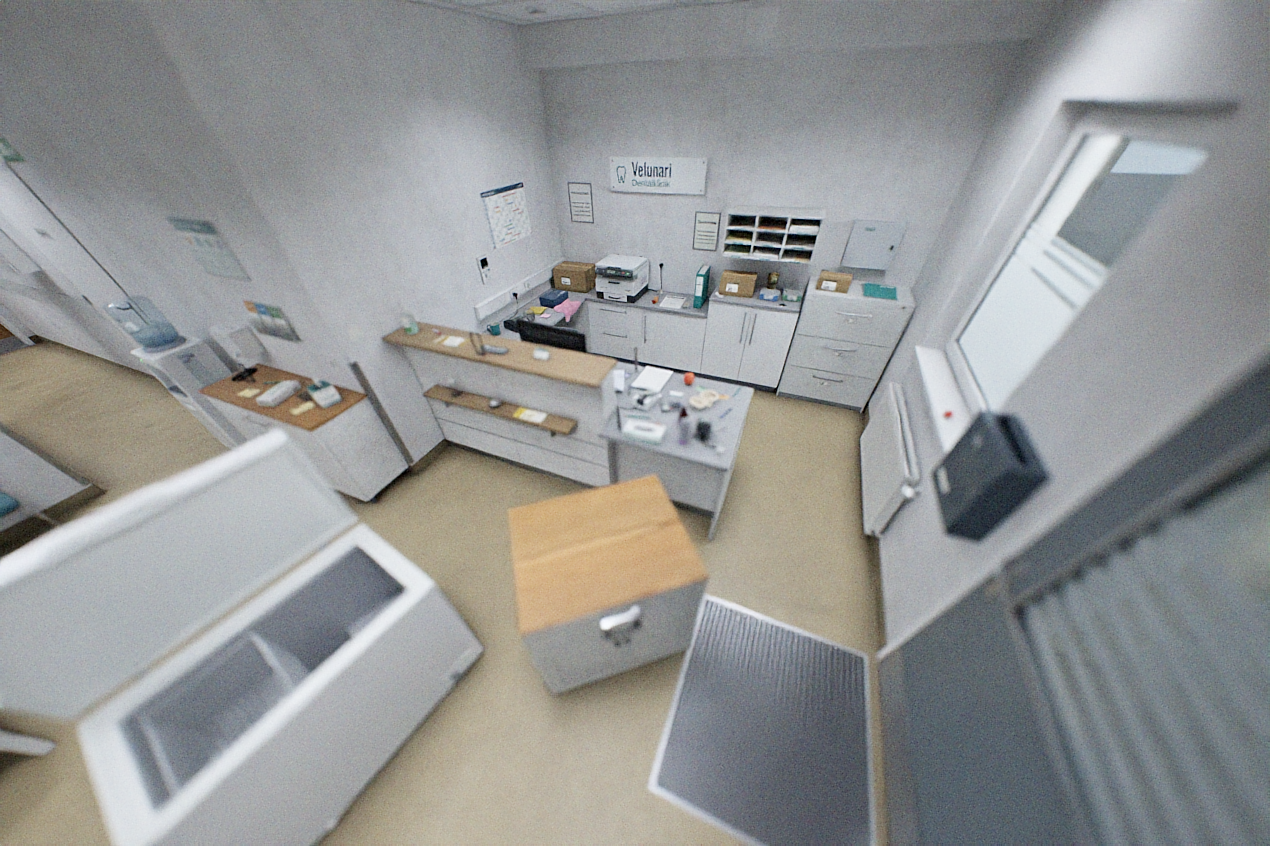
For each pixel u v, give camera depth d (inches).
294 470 57.19
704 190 129.87
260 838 51.27
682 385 104.60
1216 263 35.60
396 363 105.50
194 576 52.10
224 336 100.01
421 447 120.93
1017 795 40.42
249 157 68.45
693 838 60.19
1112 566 37.73
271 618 60.67
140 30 56.77
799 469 119.69
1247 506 36.59
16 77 74.61
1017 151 79.05
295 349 100.53
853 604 87.42
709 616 85.97
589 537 66.41
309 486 60.09
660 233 144.29
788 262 122.69
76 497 113.97
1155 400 37.74
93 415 150.21
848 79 101.11
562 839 60.43
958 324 95.75
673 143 124.88
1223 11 41.76
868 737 69.13
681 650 80.64
